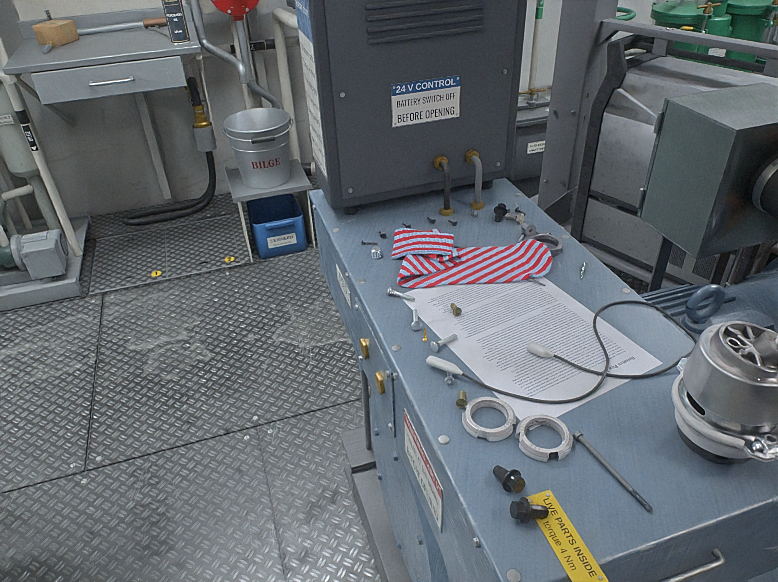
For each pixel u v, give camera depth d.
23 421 1.868
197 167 2.983
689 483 0.605
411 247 0.955
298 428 1.802
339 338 2.130
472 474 0.624
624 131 1.991
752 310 1.132
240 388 1.948
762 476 0.608
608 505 0.588
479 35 0.950
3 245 2.322
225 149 2.976
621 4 3.204
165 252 2.659
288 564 1.456
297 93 2.933
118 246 2.708
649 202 1.436
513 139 1.081
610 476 0.615
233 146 2.363
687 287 1.241
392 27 0.897
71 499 1.630
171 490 1.641
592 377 0.730
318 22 0.868
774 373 0.548
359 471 1.511
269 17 2.705
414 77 0.955
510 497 0.600
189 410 1.878
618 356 0.758
